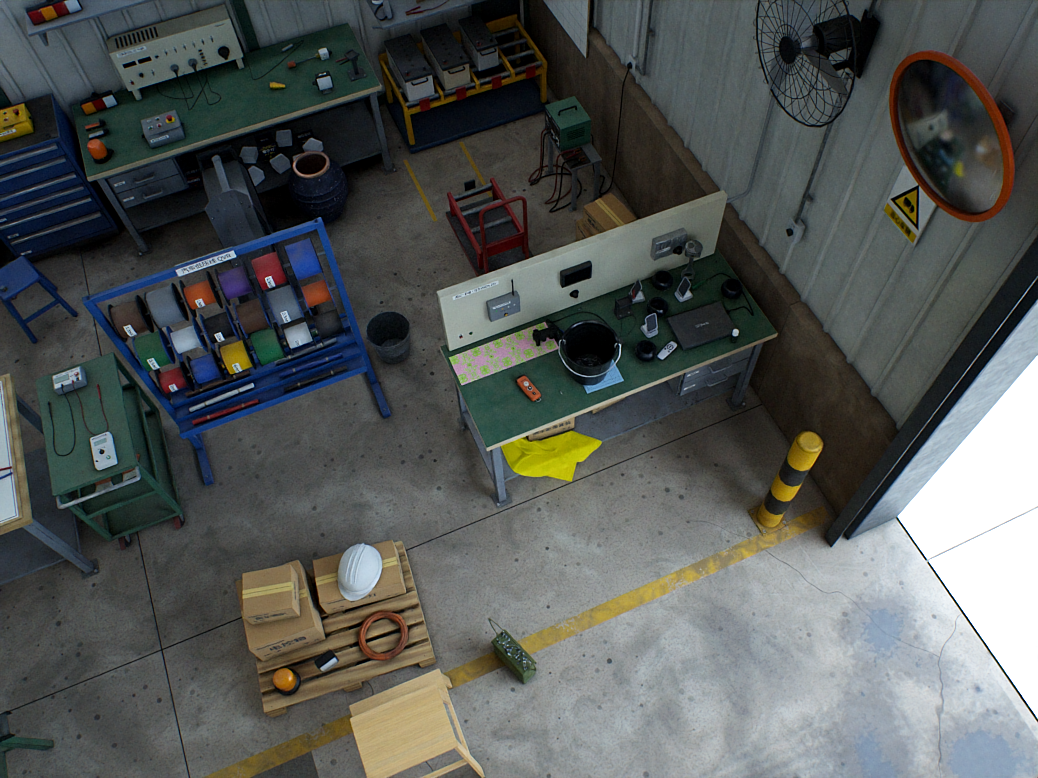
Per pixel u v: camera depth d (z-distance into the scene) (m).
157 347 4.606
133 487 4.924
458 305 4.589
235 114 5.990
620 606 4.974
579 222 6.174
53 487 4.548
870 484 4.430
